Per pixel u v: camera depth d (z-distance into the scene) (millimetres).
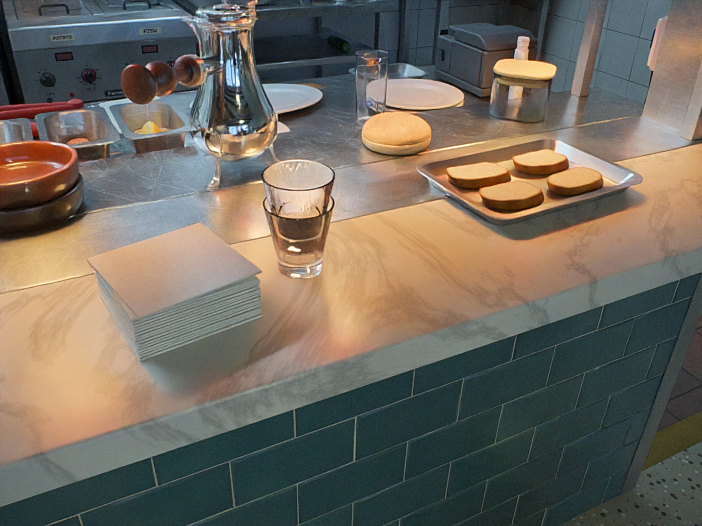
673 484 1632
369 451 1031
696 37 1032
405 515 1176
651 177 915
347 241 733
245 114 812
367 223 772
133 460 498
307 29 3184
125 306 539
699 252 742
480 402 1111
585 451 1391
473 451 1178
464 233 757
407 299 636
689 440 1761
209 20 763
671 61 1082
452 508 1243
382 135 953
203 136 820
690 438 1768
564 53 3377
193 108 831
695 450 1732
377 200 828
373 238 741
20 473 455
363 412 977
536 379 1159
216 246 622
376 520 1139
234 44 781
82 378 526
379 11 2577
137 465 820
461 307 627
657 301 1226
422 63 3587
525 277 676
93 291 635
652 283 726
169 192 833
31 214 718
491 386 1103
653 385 1391
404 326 598
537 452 1292
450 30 1449
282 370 541
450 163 899
